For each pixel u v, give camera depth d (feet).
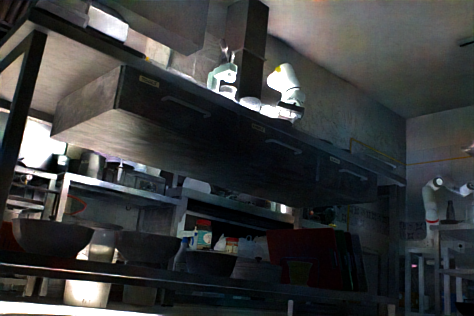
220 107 5.633
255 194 8.149
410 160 25.190
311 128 19.949
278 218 14.763
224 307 14.736
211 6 16.883
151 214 13.366
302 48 19.711
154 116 4.960
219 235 15.521
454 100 23.120
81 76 5.236
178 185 13.564
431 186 14.999
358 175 7.258
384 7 16.439
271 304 14.234
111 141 5.841
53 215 10.962
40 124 12.060
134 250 5.114
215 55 16.671
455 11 16.263
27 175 9.645
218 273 5.666
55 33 4.347
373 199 7.707
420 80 21.442
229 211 14.778
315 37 18.778
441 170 23.753
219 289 6.802
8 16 11.585
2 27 11.732
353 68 20.965
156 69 5.054
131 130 5.328
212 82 7.423
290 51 19.706
